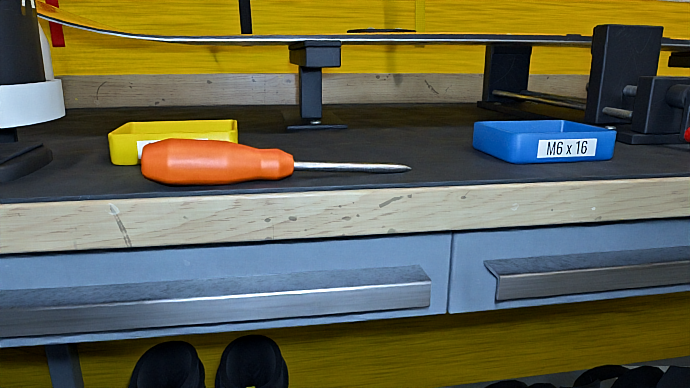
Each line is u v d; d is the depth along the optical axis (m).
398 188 0.372
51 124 0.687
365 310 0.411
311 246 0.424
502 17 1.001
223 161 0.348
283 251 0.421
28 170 0.394
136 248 0.400
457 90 1.009
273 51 0.946
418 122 0.712
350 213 0.369
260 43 0.678
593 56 0.604
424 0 0.904
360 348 1.159
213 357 1.102
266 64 0.950
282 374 0.765
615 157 0.473
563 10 1.018
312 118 0.703
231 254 0.414
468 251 0.451
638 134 0.540
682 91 0.508
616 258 0.461
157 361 0.801
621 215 0.409
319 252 0.427
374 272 0.430
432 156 0.471
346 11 0.948
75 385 0.988
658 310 1.282
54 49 0.881
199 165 0.344
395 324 1.157
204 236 0.355
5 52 0.357
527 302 0.478
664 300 1.276
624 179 0.404
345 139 0.564
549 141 0.436
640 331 1.291
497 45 0.860
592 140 0.445
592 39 0.607
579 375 1.226
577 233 0.466
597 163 0.445
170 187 0.357
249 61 0.944
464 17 0.988
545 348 1.252
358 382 1.184
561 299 0.484
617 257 0.463
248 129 0.638
